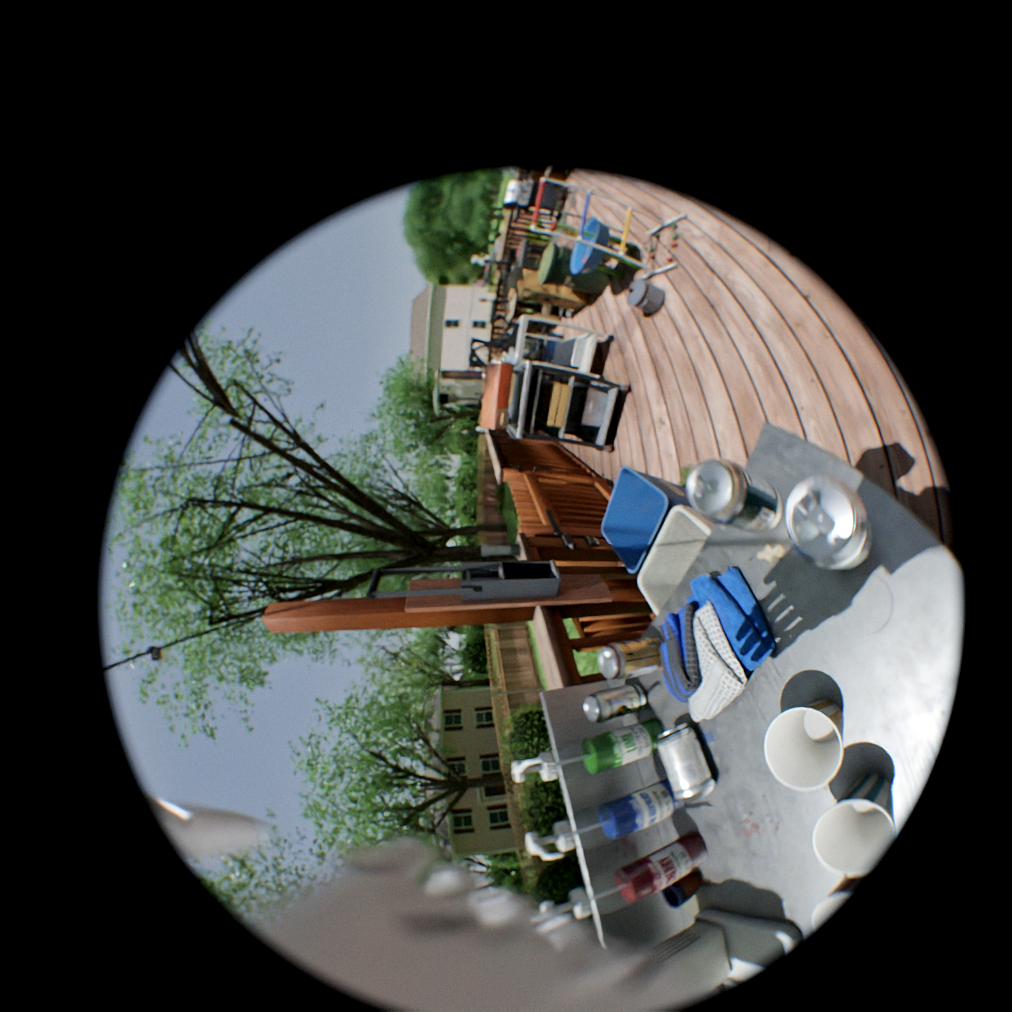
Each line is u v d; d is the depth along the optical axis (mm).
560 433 1789
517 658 7546
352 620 753
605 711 433
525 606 841
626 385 1486
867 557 92
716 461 169
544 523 1336
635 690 465
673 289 707
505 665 7317
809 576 165
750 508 170
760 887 114
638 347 1261
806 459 141
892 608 73
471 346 1839
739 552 258
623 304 1190
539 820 3717
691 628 292
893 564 70
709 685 266
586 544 1231
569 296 1579
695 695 300
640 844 346
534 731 5346
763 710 216
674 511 703
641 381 1367
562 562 2711
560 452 2678
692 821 288
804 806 121
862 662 102
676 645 307
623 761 368
